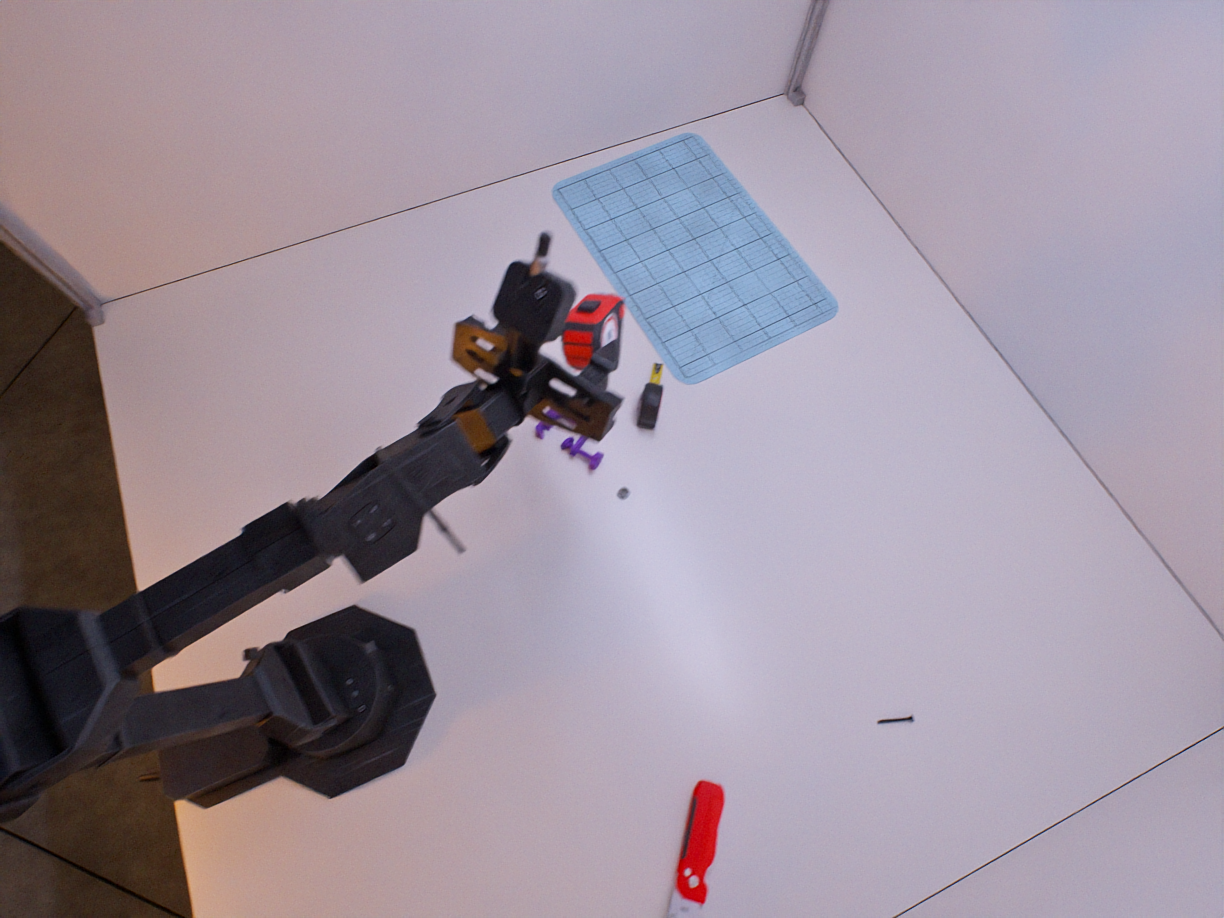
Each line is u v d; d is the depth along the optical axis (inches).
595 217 43.10
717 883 28.64
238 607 16.37
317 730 25.27
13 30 27.16
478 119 39.62
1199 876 21.32
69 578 64.21
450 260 41.64
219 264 40.91
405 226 42.66
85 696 14.92
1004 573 34.29
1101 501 35.97
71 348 74.39
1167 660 32.69
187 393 37.60
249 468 35.86
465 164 42.03
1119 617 33.49
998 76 33.23
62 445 69.71
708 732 31.02
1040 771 30.61
